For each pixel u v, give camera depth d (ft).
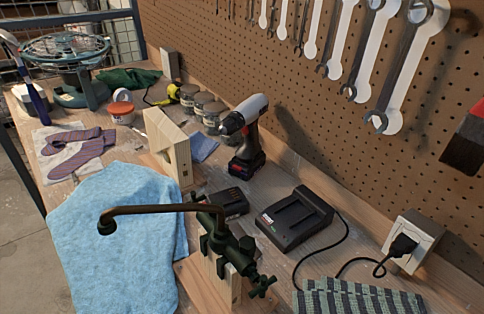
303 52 2.323
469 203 1.875
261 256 2.454
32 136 3.567
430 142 1.924
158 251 2.327
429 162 1.974
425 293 2.279
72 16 4.593
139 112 4.076
